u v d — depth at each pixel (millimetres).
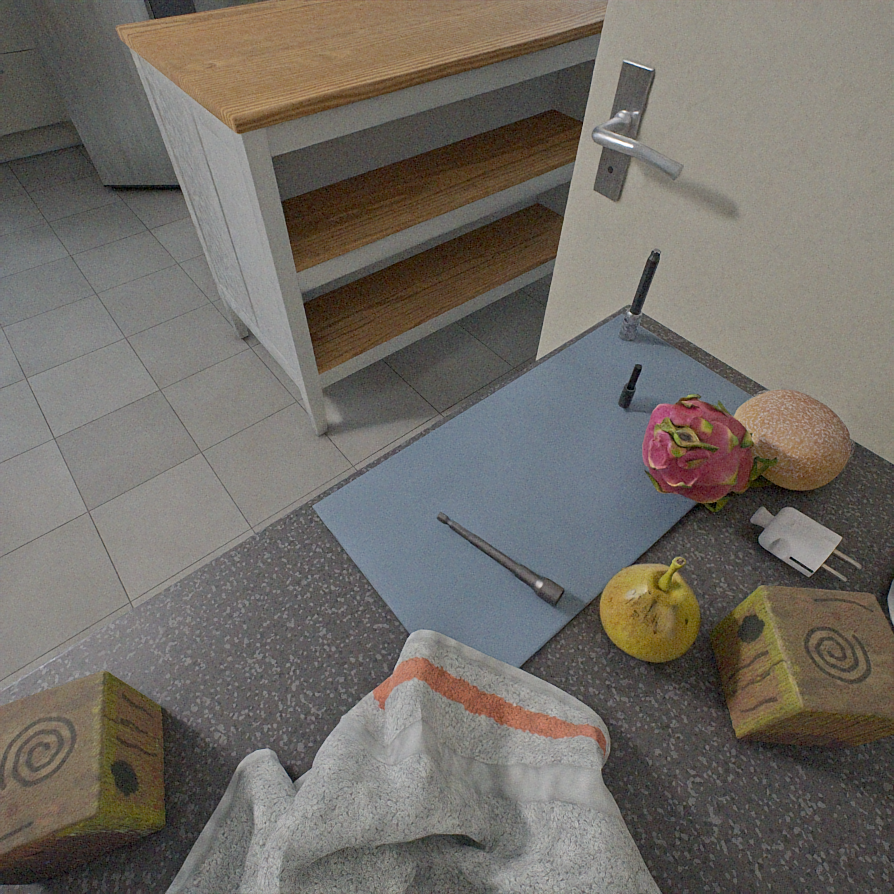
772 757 331
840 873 299
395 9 1373
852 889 295
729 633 350
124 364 1858
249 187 1077
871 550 420
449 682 333
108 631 376
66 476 1563
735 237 620
